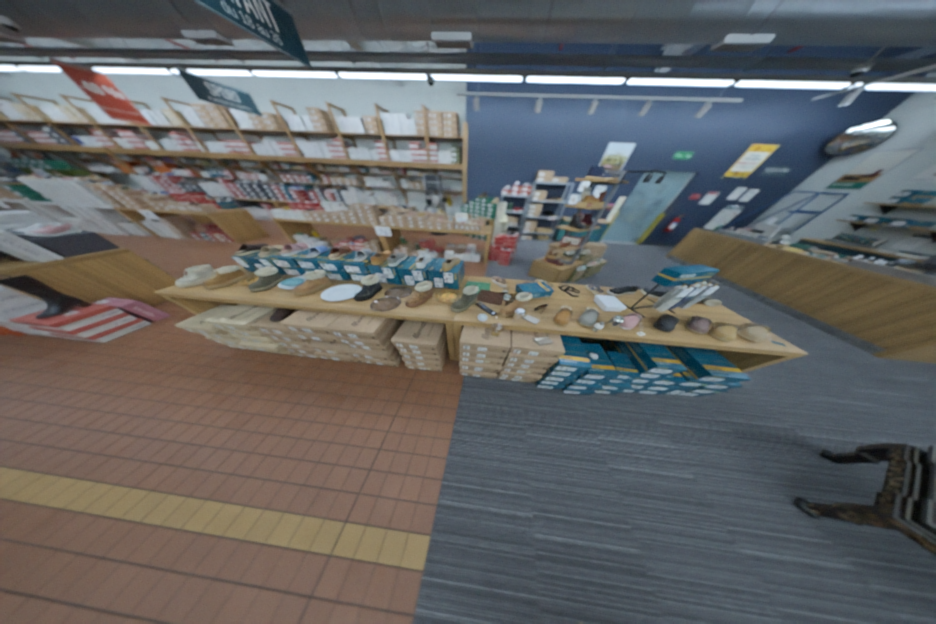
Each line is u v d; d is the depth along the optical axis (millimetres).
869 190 3391
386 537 881
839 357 2008
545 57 2555
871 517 821
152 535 857
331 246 4310
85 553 811
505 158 4391
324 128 4436
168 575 775
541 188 4789
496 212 4477
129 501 940
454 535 894
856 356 2032
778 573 844
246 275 1556
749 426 1372
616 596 779
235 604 730
